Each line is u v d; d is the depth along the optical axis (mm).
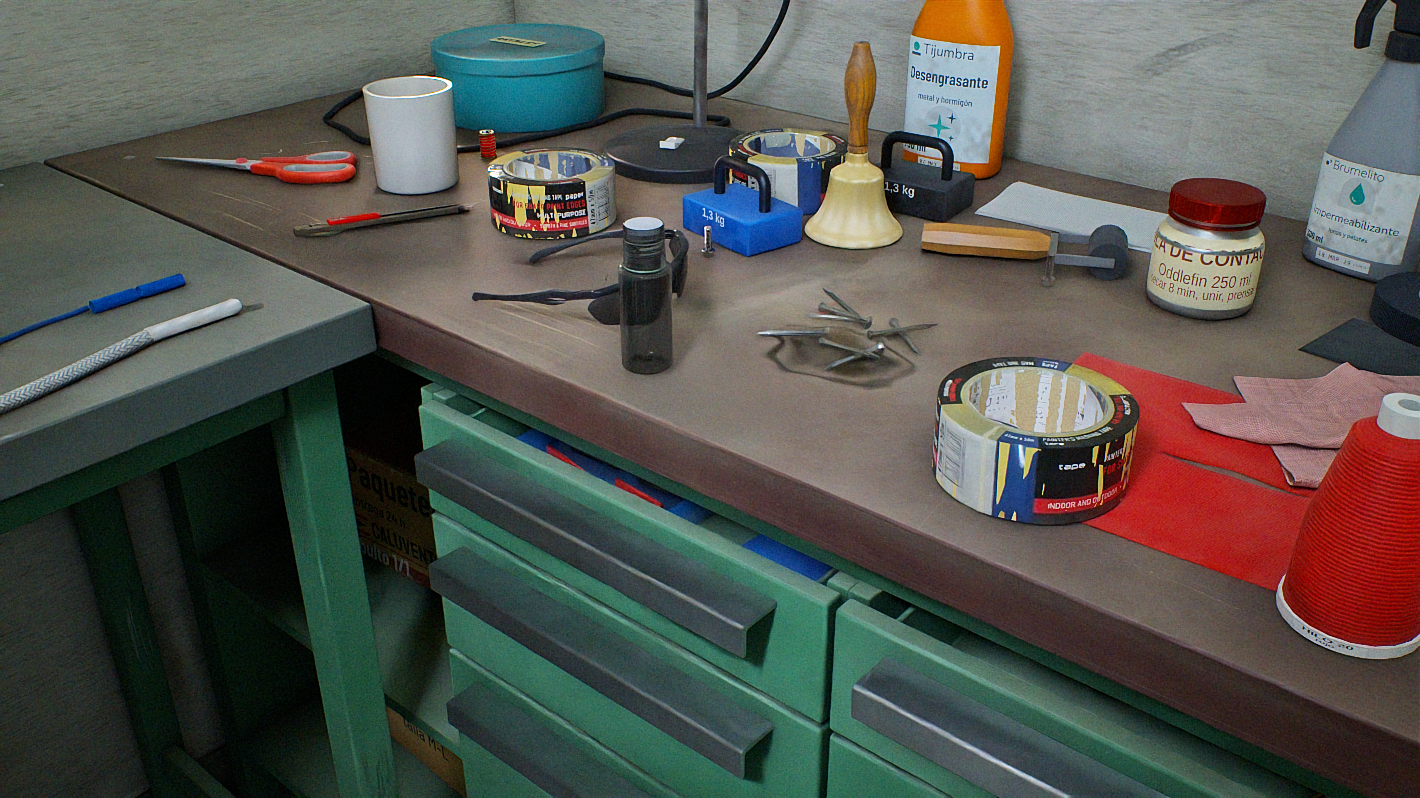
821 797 829
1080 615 617
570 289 958
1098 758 658
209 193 1160
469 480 908
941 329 893
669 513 841
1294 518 675
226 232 1069
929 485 707
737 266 1000
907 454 738
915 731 691
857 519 693
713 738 818
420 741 1520
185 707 1610
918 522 674
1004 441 655
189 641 1584
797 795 837
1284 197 1117
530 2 1656
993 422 673
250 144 1299
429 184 1150
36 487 779
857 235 1030
